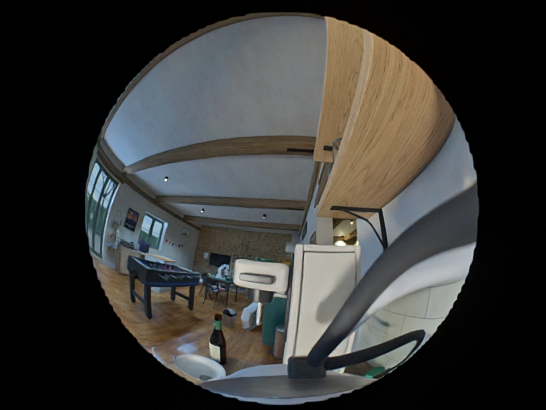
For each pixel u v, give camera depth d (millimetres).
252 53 625
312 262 210
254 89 987
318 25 277
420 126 112
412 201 239
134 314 626
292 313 178
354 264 204
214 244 5755
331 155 559
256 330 1856
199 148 1540
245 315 1928
